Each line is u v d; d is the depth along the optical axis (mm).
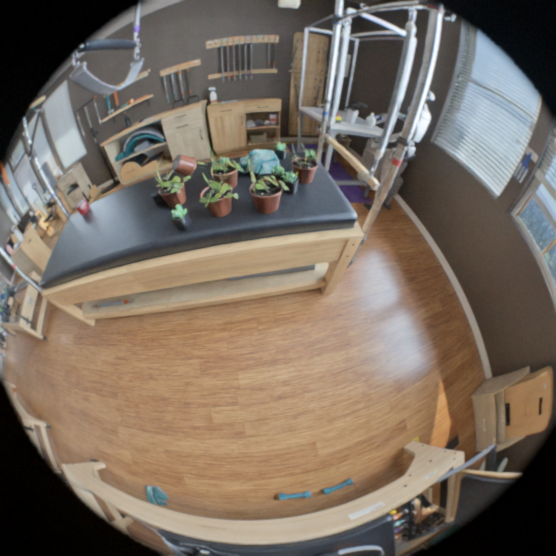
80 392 596
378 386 902
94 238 587
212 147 2395
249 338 1043
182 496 404
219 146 2198
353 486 541
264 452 689
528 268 507
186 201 702
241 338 1040
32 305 547
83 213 688
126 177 1927
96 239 583
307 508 456
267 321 1106
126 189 804
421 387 872
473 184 879
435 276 1346
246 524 240
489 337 868
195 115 1613
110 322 977
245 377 921
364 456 661
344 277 1296
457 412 717
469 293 1119
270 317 1120
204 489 484
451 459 299
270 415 814
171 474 496
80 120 845
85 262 511
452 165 1022
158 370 873
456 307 1186
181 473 521
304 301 1187
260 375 933
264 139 2337
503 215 675
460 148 902
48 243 1394
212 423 755
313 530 195
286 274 1101
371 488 512
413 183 1575
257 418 799
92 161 1605
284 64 1508
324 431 768
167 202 647
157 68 984
